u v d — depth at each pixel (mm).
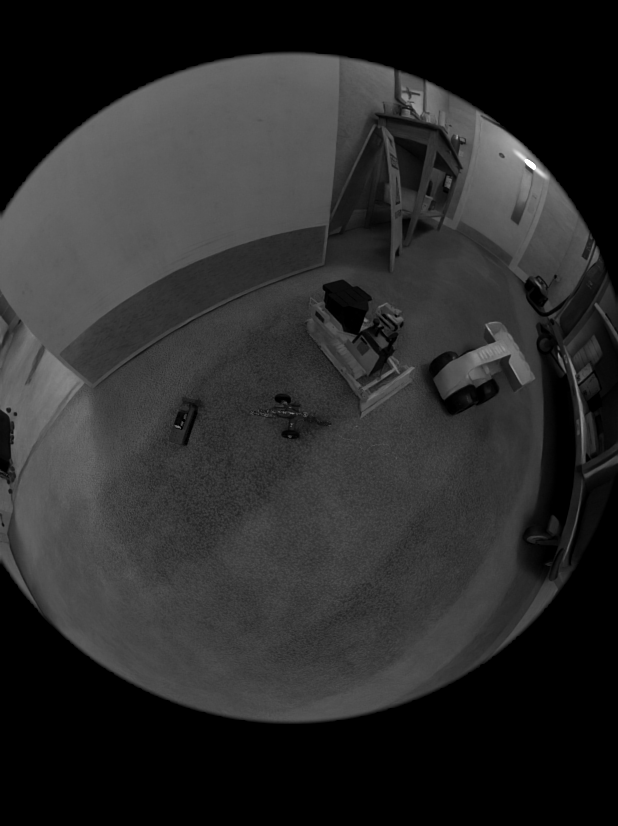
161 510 301
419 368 456
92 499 284
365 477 341
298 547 282
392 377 442
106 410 396
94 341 344
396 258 754
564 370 474
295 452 365
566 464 248
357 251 755
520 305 754
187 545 273
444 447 359
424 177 470
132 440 364
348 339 416
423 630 145
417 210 649
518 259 1027
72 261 187
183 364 459
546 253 596
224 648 150
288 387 429
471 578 193
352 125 331
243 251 452
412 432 379
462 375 309
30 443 311
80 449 339
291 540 289
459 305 612
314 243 556
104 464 330
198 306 500
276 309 545
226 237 394
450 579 209
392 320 493
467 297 655
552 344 437
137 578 214
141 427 380
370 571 252
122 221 212
